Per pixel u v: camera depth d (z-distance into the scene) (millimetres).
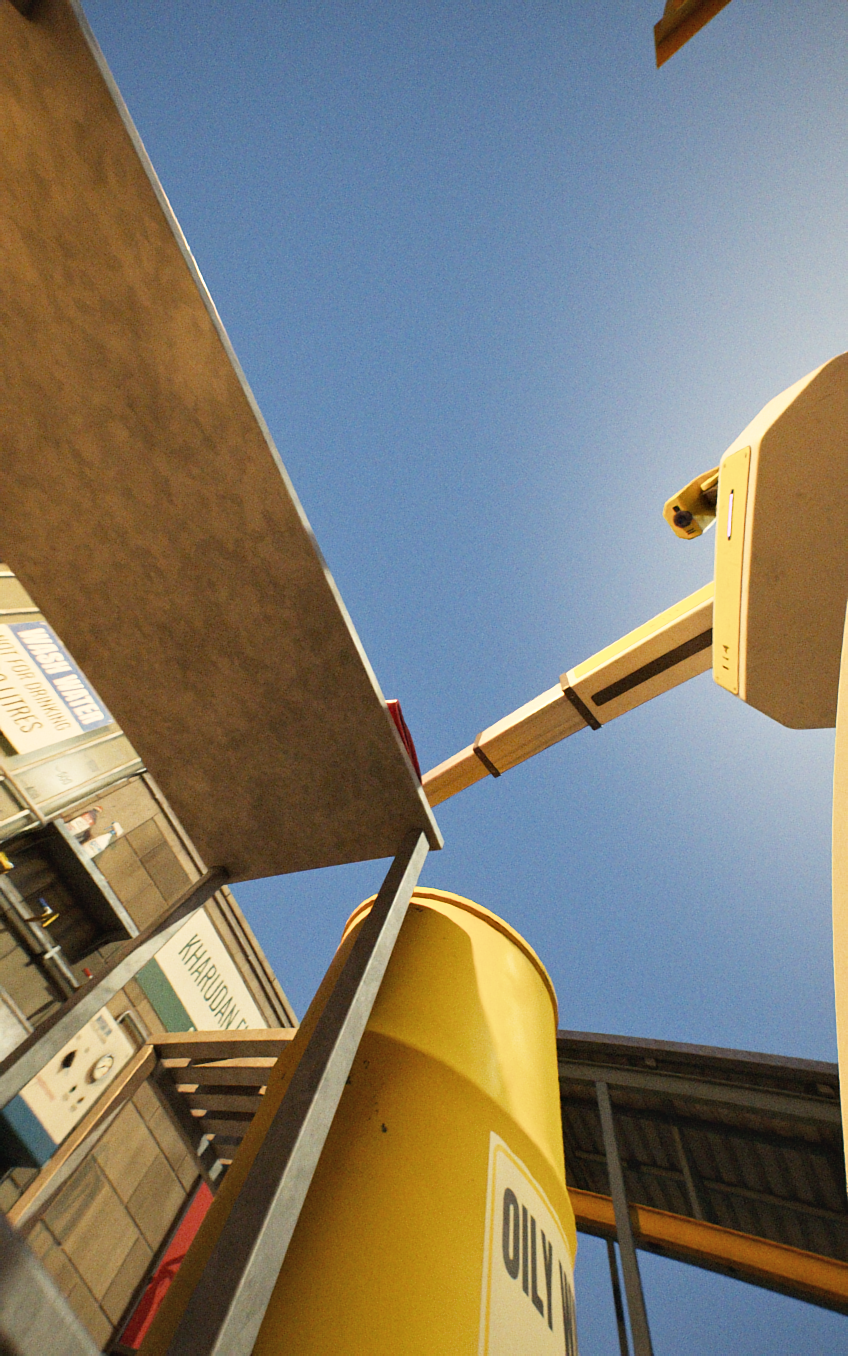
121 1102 961
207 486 515
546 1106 489
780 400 415
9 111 446
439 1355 318
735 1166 4421
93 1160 2436
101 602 626
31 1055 515
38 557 627
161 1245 2632
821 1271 3361
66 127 436
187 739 680
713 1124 4228
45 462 567
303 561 512
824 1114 3547
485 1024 493
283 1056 513
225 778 687
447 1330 326
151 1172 2640
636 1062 4242
